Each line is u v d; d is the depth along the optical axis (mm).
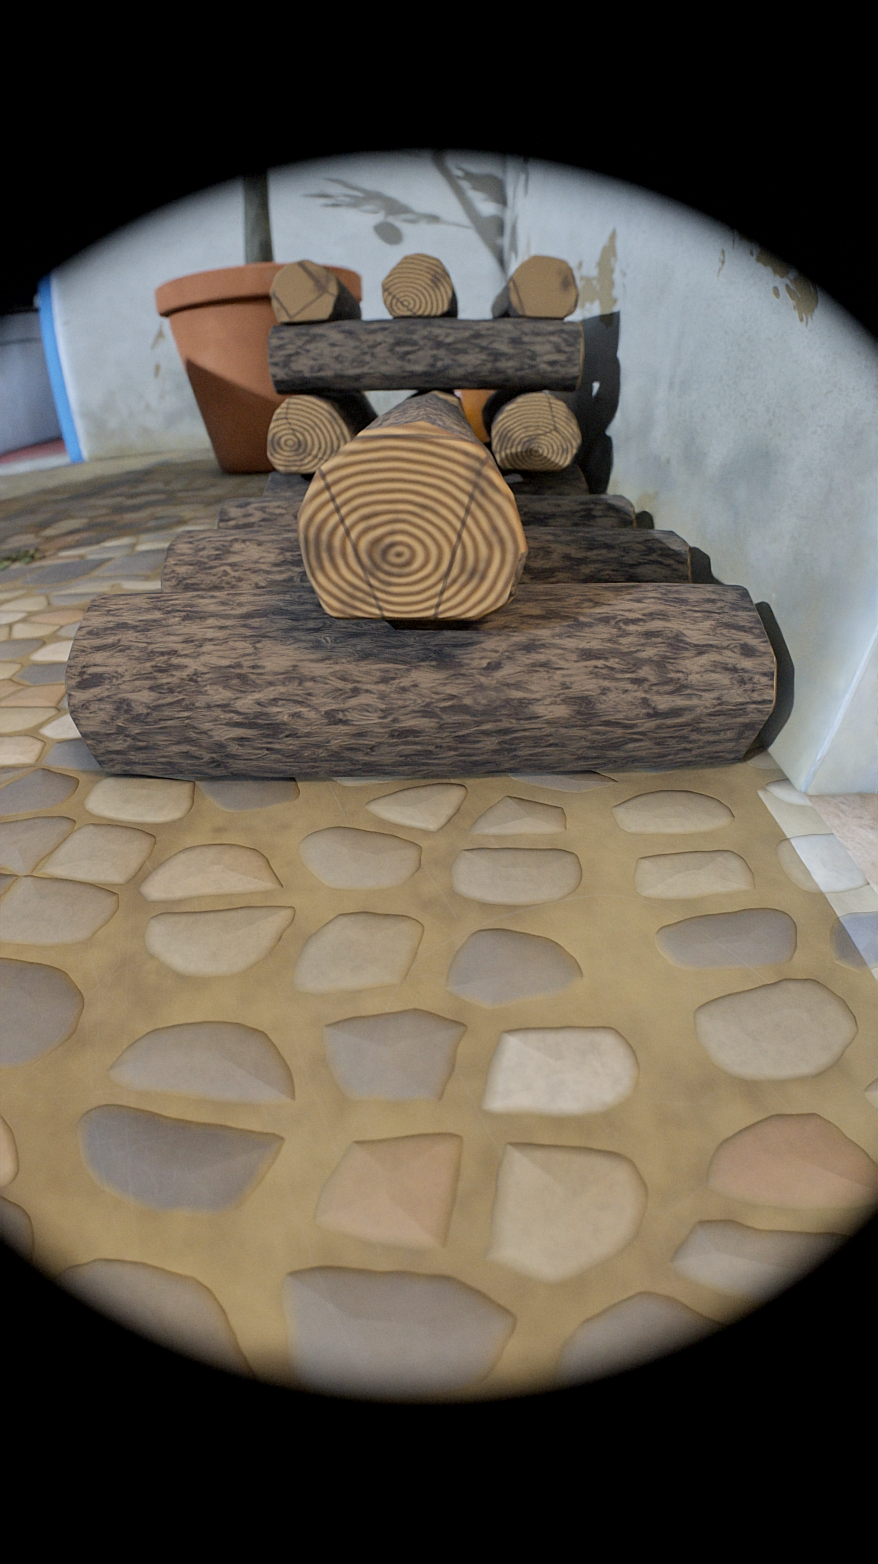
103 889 259
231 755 305
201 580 397
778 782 318
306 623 291
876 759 294
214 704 285
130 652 289
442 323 543
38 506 1124
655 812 299
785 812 297
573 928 239
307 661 283
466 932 239
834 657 280
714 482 404
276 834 289
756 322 317
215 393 1121
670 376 466
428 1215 155
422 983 219
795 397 291
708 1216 150
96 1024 203
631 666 284
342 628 290
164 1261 141
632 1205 155
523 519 493
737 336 344
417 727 288
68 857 275
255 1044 199
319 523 234
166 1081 187
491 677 283
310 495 228
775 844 277
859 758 294
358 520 232
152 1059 193
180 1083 187
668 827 289
